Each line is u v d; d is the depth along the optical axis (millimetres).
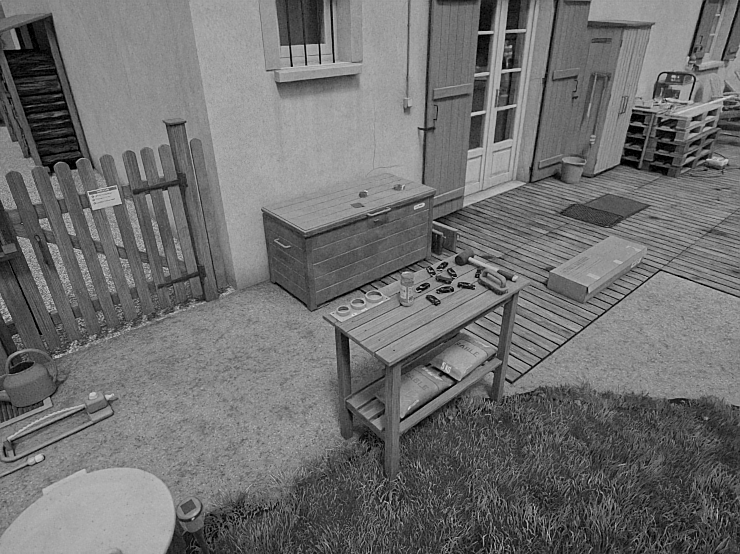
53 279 2732
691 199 5150
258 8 2928
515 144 5537
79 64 5202
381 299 2067
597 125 5536
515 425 2407
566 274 3437
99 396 2468
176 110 3362
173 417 2474
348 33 3423
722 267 3802
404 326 1915
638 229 4473
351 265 3407
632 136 6027
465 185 5229
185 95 3145
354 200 3466
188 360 2879
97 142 5778
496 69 4812
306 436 2355
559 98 5353
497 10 4529
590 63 5370
